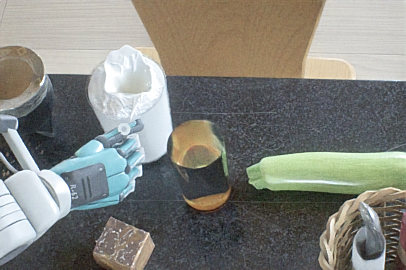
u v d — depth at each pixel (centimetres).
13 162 122.0
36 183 86.4
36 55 116.5
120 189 91.9
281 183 113.4
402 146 117.0
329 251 98.0
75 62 223.5
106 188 90.9
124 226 112.1
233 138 120.2
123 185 92.0
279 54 154.1
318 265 110.6
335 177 111.6
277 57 154.6
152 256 113.5
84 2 232.1
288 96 122.4
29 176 86.4
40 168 121.1
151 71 110.0
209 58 157.3
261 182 114.3
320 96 121.8
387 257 108.6
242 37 152.8
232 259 112.2
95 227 116.2
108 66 111.8
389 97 120.7
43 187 86.7
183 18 152.0
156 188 117.9
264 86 123.5
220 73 159.3
